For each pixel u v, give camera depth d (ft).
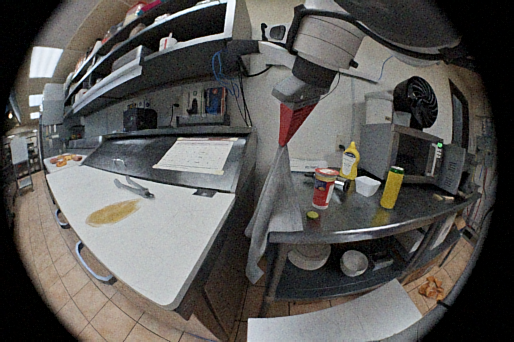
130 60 1.616
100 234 0.473
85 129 4.120
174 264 0.466
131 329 0.756
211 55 1.868
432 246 0.965
